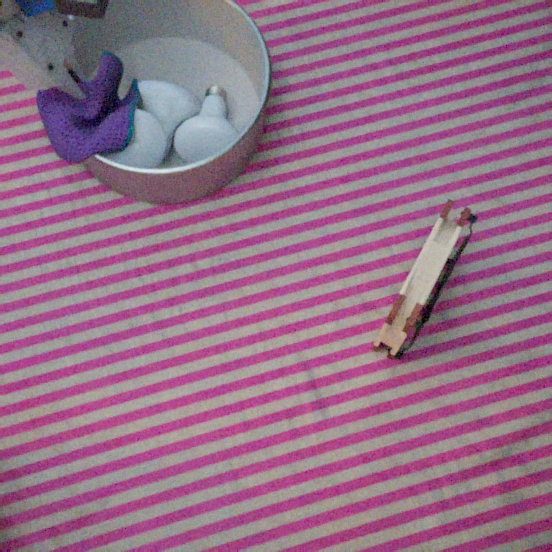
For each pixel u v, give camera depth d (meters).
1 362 0.950
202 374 0.947
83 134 0.922
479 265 0.991
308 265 0.989
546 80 1.070
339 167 1.030
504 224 1.007
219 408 0.935
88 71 1.058
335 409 0.936
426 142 1.041
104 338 0.959
